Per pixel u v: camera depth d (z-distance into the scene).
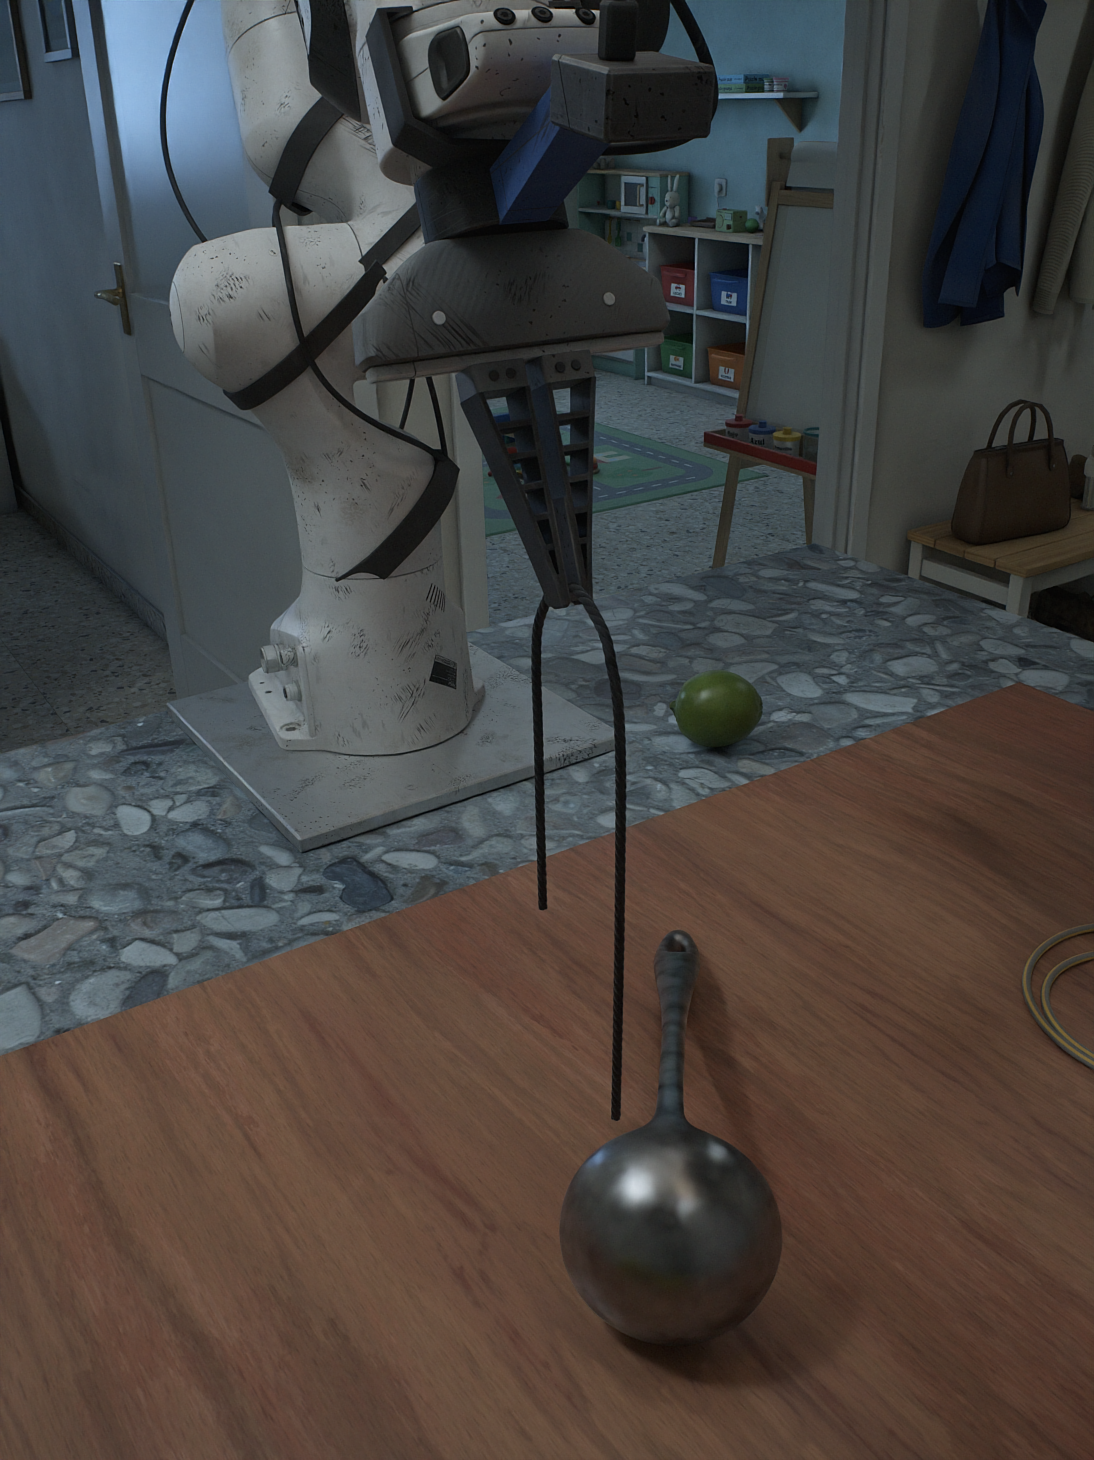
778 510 4.706
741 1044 0.723
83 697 3.361
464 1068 0.710
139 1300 0.573
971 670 1.183
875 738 1.057
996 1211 0.609
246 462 2.467
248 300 0.867
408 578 0.988
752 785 0.991
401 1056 0.720
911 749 1.038
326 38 0.580
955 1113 0.669
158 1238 0.606
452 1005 0.760
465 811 0.971
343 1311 0.567
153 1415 0.521
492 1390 0.530
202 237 0.981
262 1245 0.601
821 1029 0.733
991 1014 0.740
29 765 1.053
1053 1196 0.616
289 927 0.840
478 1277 0.583
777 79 5.750
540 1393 0.529
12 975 0.798
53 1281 0.583
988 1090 0.684
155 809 0.983
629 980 0.777
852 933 0.815
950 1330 0.550
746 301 6.041
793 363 3.414
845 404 2.785
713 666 1.203
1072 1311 0.557
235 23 0.914
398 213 0.904
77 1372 0.540
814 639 1.257
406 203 0.905
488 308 0.546
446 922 0.836
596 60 0.430
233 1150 0.657
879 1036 0.726
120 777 1.031
